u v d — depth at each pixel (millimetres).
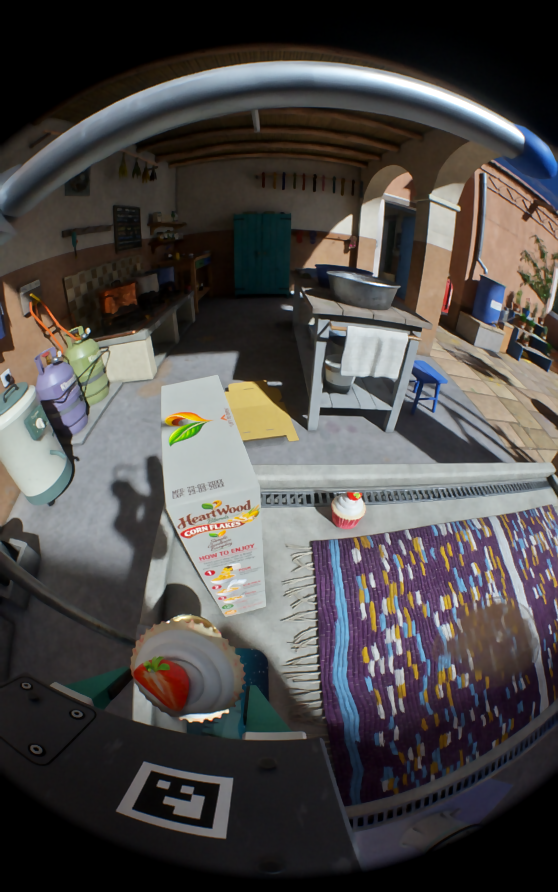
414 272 2125
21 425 854
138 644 125
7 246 616
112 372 1971
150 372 2014
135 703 266
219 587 318
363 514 523
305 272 1883
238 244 3348
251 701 104
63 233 1061
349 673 341
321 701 309
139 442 1530
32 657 591
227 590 332
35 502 1076
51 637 692
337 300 1193
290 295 4269
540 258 2180
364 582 458
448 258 1815
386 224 5340
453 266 3179
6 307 850
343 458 1467
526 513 543
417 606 415
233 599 363
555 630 296
